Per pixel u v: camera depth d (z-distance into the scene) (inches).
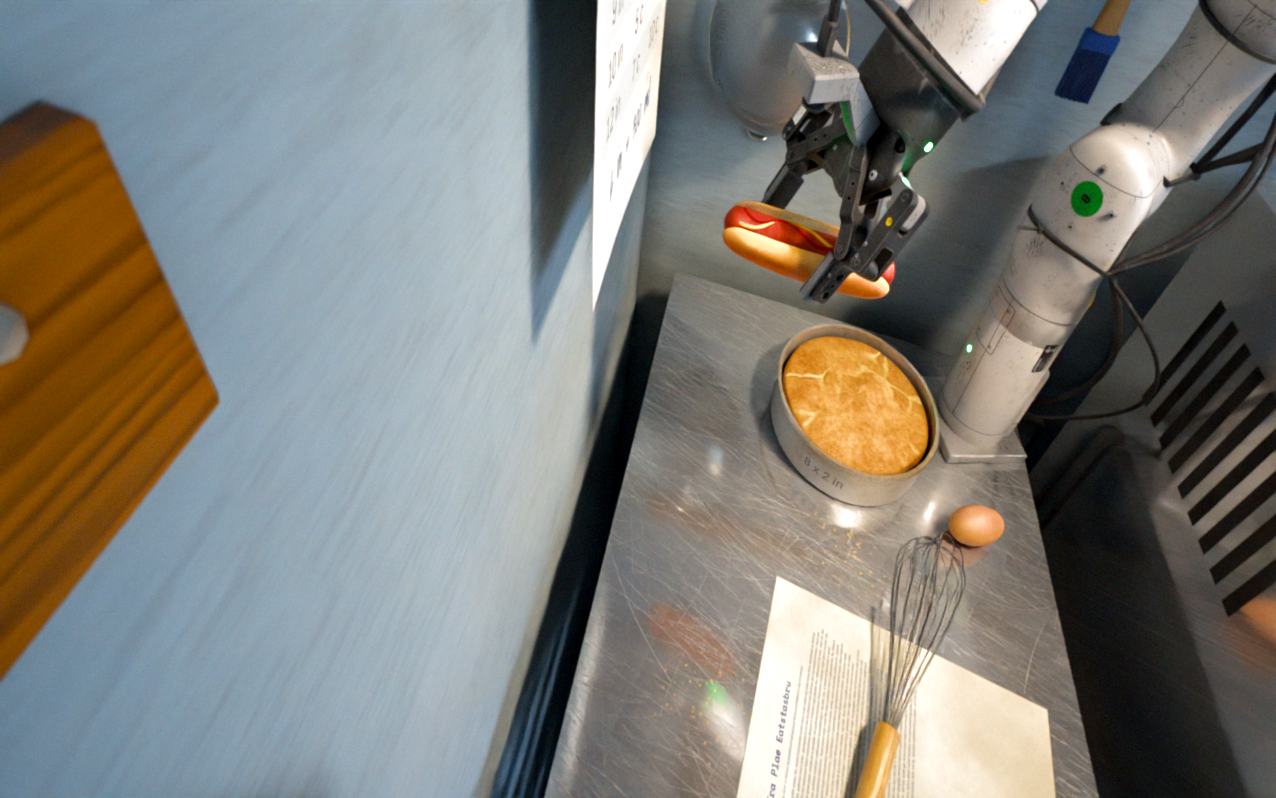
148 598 5.99
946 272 35.10
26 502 4.23
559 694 41.76
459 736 18.32
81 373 4.44
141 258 4.73
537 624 27.97
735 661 24.46
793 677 24.32
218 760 7.50
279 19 6.23
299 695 9.05
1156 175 23.19
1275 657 20.76
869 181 17.89
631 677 23.64
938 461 31.61
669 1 30.73
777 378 30.73
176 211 5.48
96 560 5.35
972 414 30.98
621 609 25.15
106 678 5.68
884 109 16.83
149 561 5.91
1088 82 26.36
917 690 24.60
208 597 6.80
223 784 7.68
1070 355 36.05
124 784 6.13
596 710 22.81
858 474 27.83
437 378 11.79
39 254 4.01
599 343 30.24
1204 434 25.24
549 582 29.03
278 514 7.75
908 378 32.54
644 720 22.81
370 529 10.26
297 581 8.44
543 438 21.90
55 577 4.53
